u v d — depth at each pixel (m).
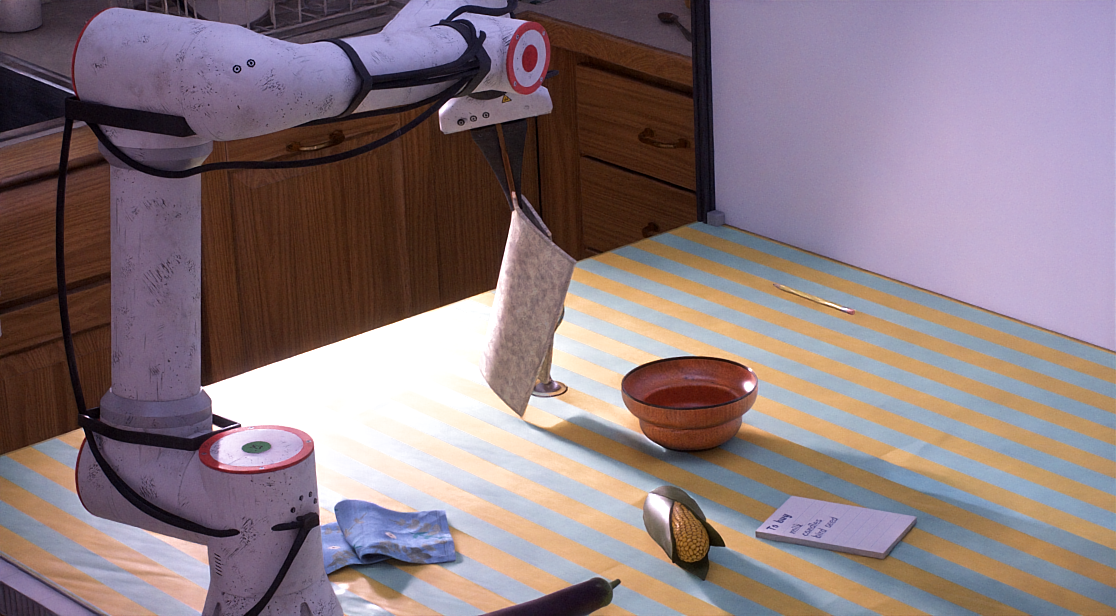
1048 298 3.875
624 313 4.013
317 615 3.103
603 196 4.657
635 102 4.535
